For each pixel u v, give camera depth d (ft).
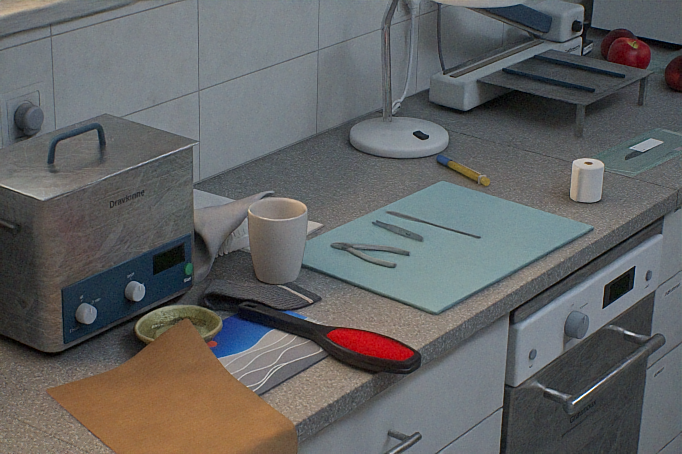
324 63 8.899
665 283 8.687
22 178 6.264
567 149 8.873
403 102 9.579
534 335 7.469
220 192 8.139
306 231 7.084
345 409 6.226
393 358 6.310
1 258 6.337
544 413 7.808
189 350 6.332
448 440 7.123
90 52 7.401
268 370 6.337
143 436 5.849
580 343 7.948
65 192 6.147
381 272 7.219
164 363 6.303
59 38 7.220
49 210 6.121
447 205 7.997
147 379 6.245
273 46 8.491
